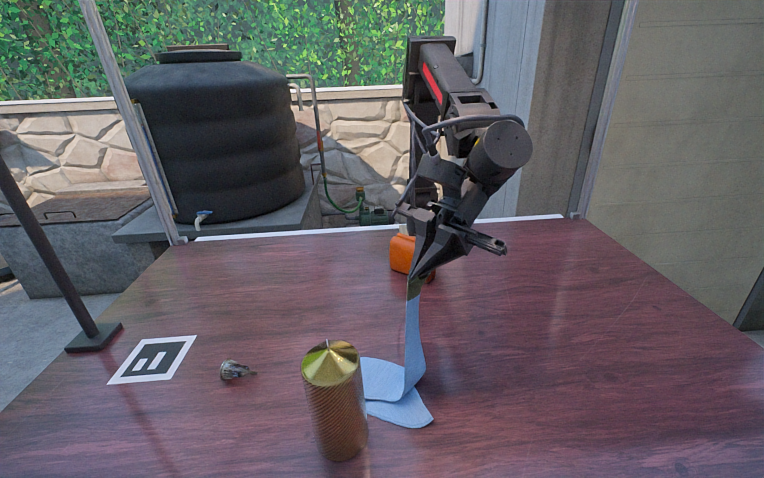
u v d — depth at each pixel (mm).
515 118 414
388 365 541
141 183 2492
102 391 518
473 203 451
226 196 1713
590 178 931
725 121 1222
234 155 1663
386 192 2775
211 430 457
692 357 538
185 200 1695
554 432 439
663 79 1142
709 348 553
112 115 2371
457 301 678
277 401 493
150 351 587
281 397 498
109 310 689
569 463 406
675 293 678
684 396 478
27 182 2525
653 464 402
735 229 1439
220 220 1753
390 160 2662
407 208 504
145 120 1529
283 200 1911
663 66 1123
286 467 412
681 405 467
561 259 802
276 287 740
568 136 1208
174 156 1602
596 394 486
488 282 731
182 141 1561
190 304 698
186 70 1541
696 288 1571
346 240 921
